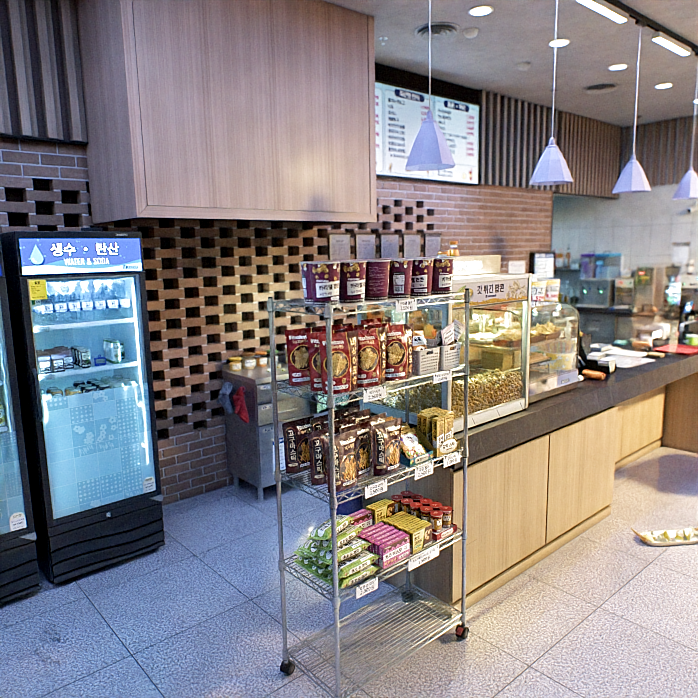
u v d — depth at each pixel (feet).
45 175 11.161
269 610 9.511
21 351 9.850
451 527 8.426
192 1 10.331
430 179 17.853
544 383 10.715
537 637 8.714
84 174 11.613
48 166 11.188
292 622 9.190
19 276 9.472
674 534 11.657
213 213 11.027
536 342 11.008
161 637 8.896
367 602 9.671
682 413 16.360
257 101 11.388
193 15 10.370
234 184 11.258
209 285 13.983
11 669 8.273
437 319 9.893
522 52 15.633
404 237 17.623
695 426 16.148
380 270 6.976
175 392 13.388
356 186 13.269
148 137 10.086
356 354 6.907
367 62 13.085
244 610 9.525
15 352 10.205
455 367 8.091
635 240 26.126
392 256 17.411
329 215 12.841
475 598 9.552
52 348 10.522
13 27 10.342
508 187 20.898
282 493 14.118
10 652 8.630
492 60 16.247
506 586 10.043
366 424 7.432
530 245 22.219
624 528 12.011
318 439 7.072
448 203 18.869
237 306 14.207
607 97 20.572
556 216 28.798
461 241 19.512
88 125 11.309
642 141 25.276
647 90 19.752
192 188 10.710
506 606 9.483
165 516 13.010
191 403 13.683
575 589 9.913
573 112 22.766
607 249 27.113
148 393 10.930
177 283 13.192
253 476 13.599
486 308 10.621
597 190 24.959
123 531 10.975
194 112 10.577
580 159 23.747
